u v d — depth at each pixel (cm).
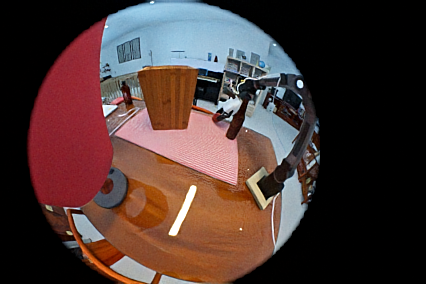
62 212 55.2
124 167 38.0
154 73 28.2
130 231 22.2
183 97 36.9
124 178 32.1
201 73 203.4
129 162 39.7
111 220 23.6
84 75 6.0
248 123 204.0
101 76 359.1
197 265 14.4
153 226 24.1
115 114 67.3
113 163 39.0
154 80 30.4
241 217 23.8
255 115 239.2
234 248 16.5
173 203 29.4
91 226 67.5
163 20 113.9
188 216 26.4
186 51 199.6
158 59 247.0
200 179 35.0
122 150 43.9
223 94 223.5
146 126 53.7
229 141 46.2
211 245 19.1
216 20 83.5
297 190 75.3
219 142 45.7
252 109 206.4
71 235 36.6
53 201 5.1
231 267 11.1
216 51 167.3
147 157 41.5
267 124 212.0
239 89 38.5
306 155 79.7
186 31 145.8
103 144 14.9
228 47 141.1
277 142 162.3
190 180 34.8
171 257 17.0
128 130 51.9
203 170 36.3
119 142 47.4
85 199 11.6
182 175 36.2
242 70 154.1
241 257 13.0
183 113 43.4
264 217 21.2
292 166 14.1
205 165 37.7
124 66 301.9
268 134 180.4
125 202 28.7
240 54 139.6
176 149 43.0
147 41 198.6
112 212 25.6
